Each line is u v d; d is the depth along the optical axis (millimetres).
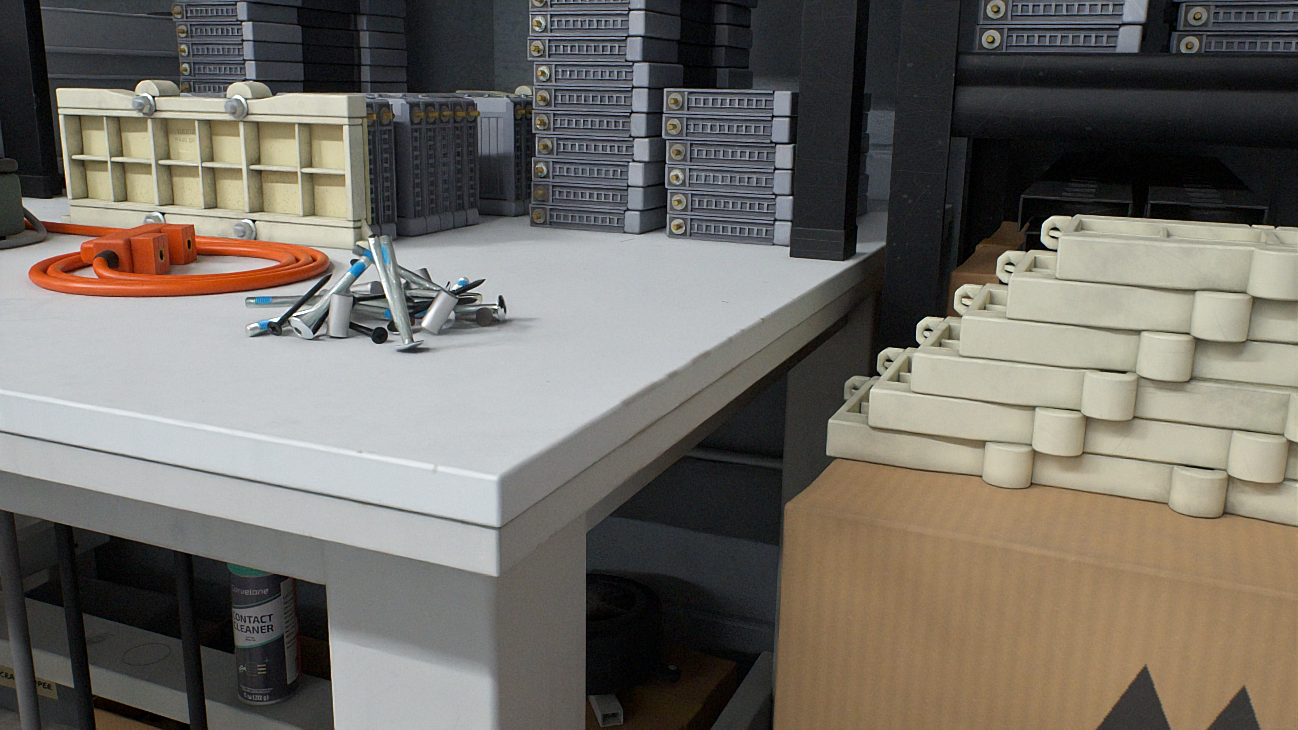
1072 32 727
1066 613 495
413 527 363
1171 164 975
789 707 567
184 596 923
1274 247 514
